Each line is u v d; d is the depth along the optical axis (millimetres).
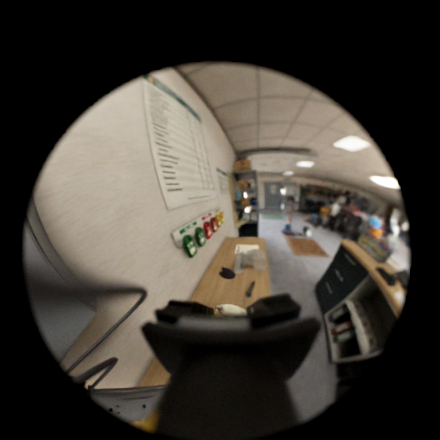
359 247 346
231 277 561
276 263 1745
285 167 2366
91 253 113
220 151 786
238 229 1930
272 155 1549
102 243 139
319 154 892
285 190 8287
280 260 1787
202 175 521
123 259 196
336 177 1799
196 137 367
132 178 174
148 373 151
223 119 569
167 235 350
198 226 529
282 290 1228
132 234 218
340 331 294
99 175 87
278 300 57
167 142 221
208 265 716
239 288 503
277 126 564
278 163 2076
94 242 119
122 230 187
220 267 684
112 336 120
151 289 285
